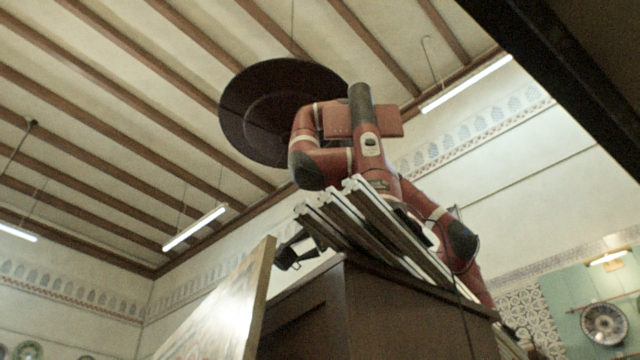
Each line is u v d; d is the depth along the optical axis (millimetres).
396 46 4301
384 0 3930
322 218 930
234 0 3773
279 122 2472
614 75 303
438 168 4044
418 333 997
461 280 1694
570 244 2893
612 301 2543
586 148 3129
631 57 292
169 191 5914
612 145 350
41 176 5567
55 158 5351
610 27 274
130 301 6719
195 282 6180
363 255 997
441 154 4067
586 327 2522
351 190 834
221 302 1173
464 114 4149
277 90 2382
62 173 5540
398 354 914
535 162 3373
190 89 4512
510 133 3670
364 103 1327
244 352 863
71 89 4564
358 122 1280
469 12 258
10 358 5202
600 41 282
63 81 4483
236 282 1131
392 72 4402
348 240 1000
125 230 6548
